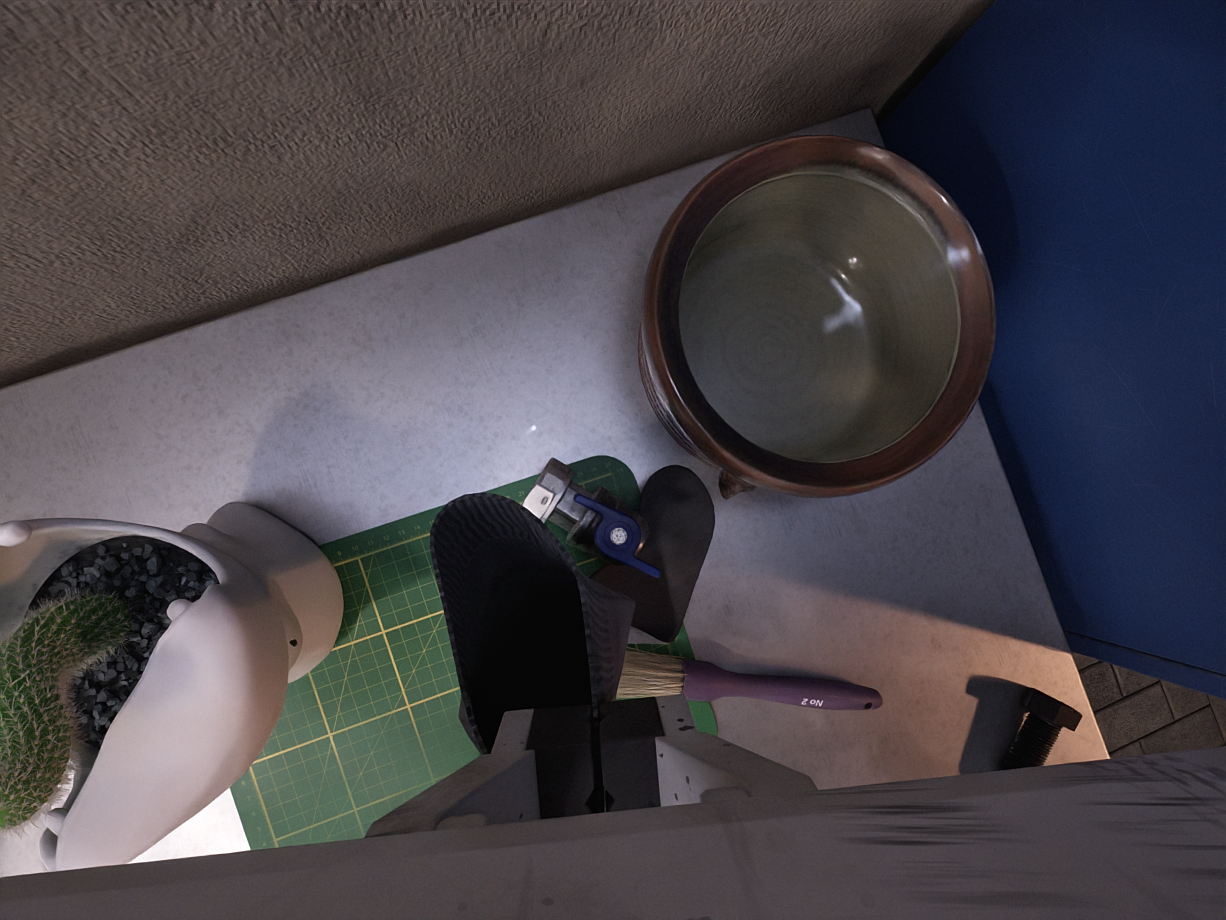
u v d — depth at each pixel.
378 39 0.252
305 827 0.405
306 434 0.414
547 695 0.214
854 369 0.451
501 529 0.145
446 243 0.460
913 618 0.461
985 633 0.467
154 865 0.059
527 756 0.092
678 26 0.314
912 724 0.458
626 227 0.443
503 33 0.275
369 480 0.418
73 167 0.259
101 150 0.255
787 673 0.448
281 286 0.430
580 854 0.055
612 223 0.442
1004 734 0.466
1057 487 0.472
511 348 0.431
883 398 0.430
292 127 0.283
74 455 0.397
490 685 0.237
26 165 0.249
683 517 0.439
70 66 0.214
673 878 0.051
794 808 0.059
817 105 0.464
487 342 0.430
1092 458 0.433
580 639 0.271
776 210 0.407
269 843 0.402
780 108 0.447
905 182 0.359
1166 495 0.391
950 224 0.361
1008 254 0.438
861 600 0.456
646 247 0.444
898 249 0.397
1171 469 0.382
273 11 0.223
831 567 0.454
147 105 0.242
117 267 0.338
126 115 0.243
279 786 0.404
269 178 0.312
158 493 0.403
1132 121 0.333
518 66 0.299
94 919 0.052
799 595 0.451
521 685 0.232
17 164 0.247
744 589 0.446
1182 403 0.361
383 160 0.333
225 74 0.241
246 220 0.340
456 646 0.116
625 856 0.054
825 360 0.449
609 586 0.428
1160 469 0.389
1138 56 0.319
